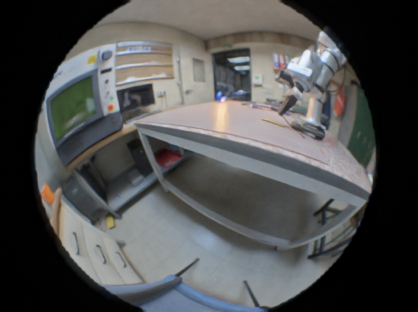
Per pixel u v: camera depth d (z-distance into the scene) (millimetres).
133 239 482
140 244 461
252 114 423
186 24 637
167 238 564
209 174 1208
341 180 54
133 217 681
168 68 1154
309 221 422
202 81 1705
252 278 209
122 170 1129
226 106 697
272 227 552
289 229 469
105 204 493
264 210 716
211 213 583
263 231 548
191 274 303
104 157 854
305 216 492
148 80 1024
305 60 98
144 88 891
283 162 148
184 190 1016
